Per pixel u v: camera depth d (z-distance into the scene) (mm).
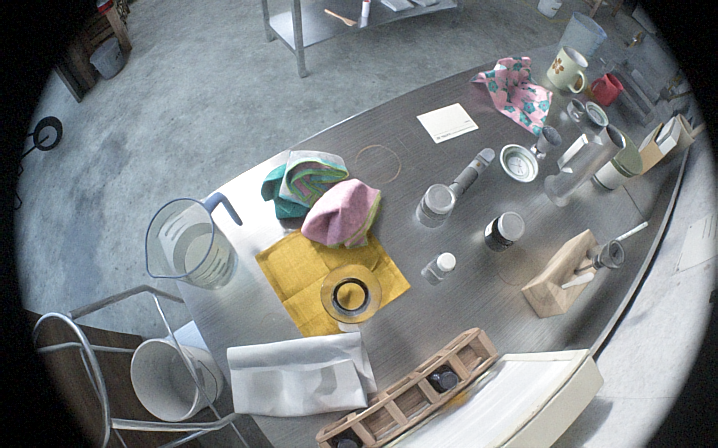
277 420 445
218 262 432
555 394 272
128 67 1892
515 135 683
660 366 254
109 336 953
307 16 1791
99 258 1338
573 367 282
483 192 619
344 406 441
